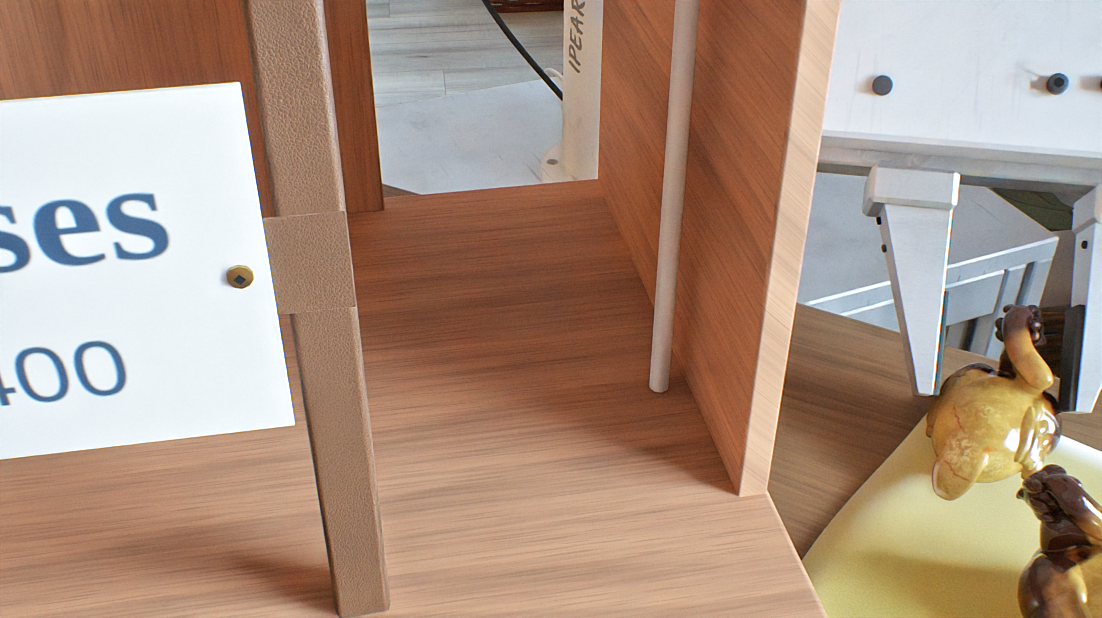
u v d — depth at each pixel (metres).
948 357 0.408
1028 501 0.300
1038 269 0.795
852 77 0.351
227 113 0.183
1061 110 0.339
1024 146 0.340
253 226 0.195
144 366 0.207
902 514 0.343
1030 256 0.783
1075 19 0.341
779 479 0.358
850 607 0.315
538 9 3.205
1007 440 0.338
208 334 0.206
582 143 0.795
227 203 0.192
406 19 3.160
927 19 0.349
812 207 0.816
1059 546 0.301
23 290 0.194
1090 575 0.291
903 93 0.348
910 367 0.361
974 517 0.342
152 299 0.199
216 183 0.189
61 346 0.201
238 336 0.207
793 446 0.370
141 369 0.207
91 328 0.201
